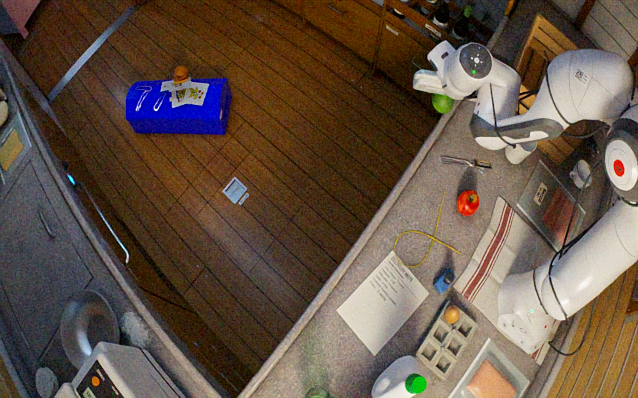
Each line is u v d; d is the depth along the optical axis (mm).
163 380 827
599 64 423
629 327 554
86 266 999
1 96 1197
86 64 2455
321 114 2225
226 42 2439
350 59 2364
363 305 960
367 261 1001
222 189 2078
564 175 1075
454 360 878
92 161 2161
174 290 1694
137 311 957
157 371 836
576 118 523
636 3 955
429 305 956
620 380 487
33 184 1096
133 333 935
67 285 976
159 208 2045
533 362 881
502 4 1600
